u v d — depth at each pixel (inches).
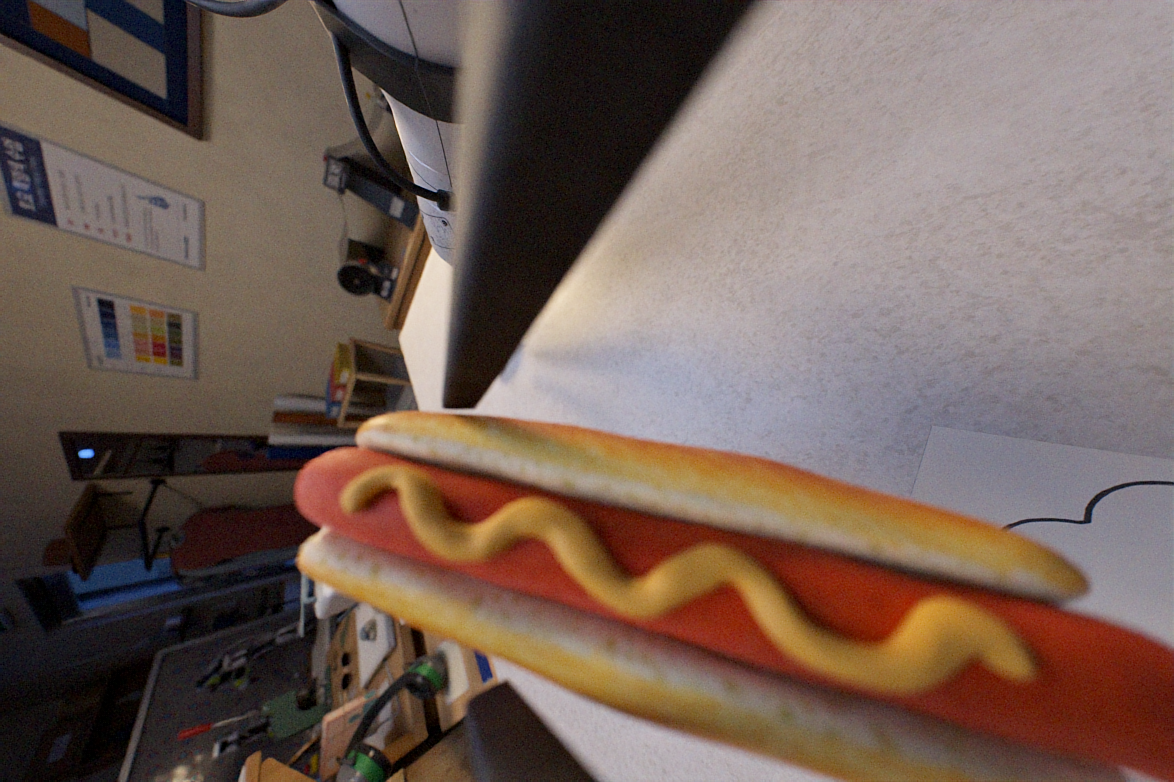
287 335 65.23
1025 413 5.46
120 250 46.18
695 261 10.28
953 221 6.31
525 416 16.24
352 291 47.49
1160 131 4.86
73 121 37.55
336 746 31.95
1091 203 5.22
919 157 6.76
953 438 5.98
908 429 6.44
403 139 5.90
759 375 8.55
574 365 13.96
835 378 7.38
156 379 59.07
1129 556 4.66
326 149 46.30
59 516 66.95
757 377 8.58
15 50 32.69
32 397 52.19
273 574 122.76
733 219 9.52
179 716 73.43
